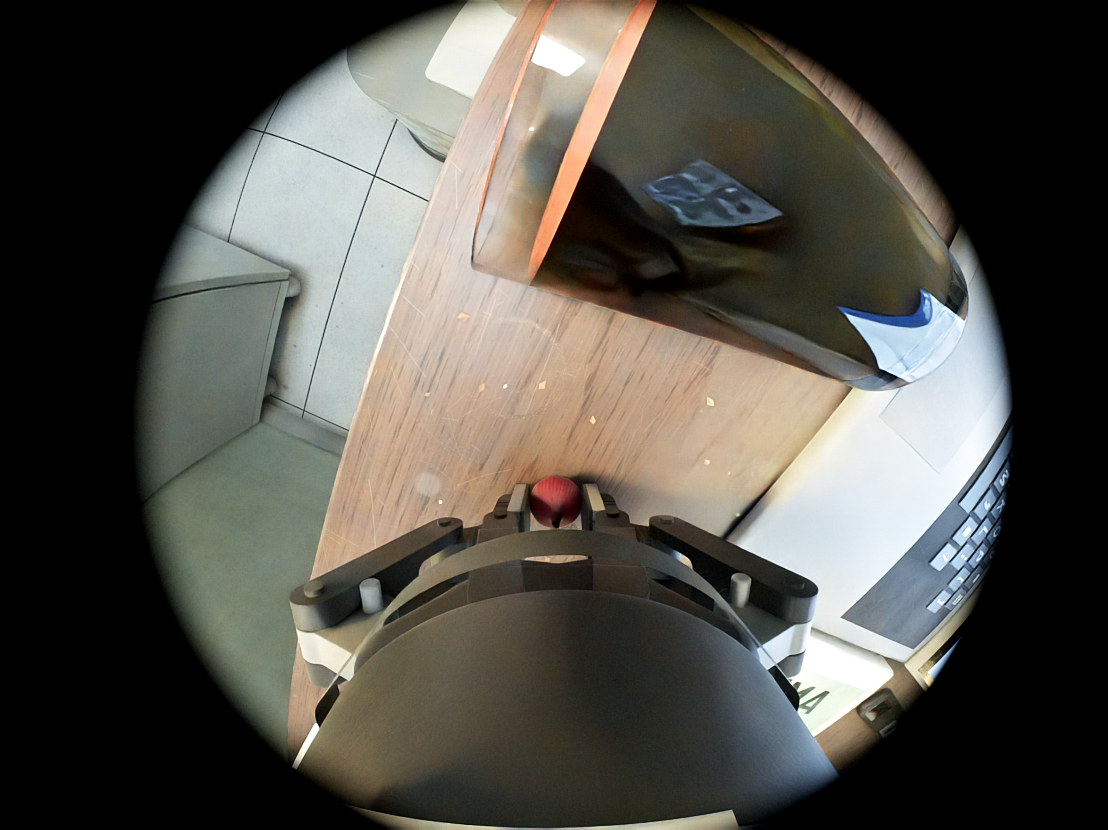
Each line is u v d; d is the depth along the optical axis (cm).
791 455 18.4
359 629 8.4
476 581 8.1
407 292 14.7
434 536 11.9
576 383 16.5
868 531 18.6
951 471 17.5
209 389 62.3
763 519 18.0
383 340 15.4
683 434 17.7
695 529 12.6
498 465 17.8
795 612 8.6
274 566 59.5
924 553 19.7
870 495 17.7
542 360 16.0
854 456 16.7
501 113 12.4
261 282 65.4
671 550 12.8
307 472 81.7
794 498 17.5
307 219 77.4
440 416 16.8
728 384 16.8
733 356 16.3
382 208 77.8
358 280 83.3
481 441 17.3
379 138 72.3
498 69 11.8
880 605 21.1
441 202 13.5
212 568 52.7
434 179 76.3
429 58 44.9
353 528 18.9
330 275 82.5
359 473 17.7
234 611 49.5
